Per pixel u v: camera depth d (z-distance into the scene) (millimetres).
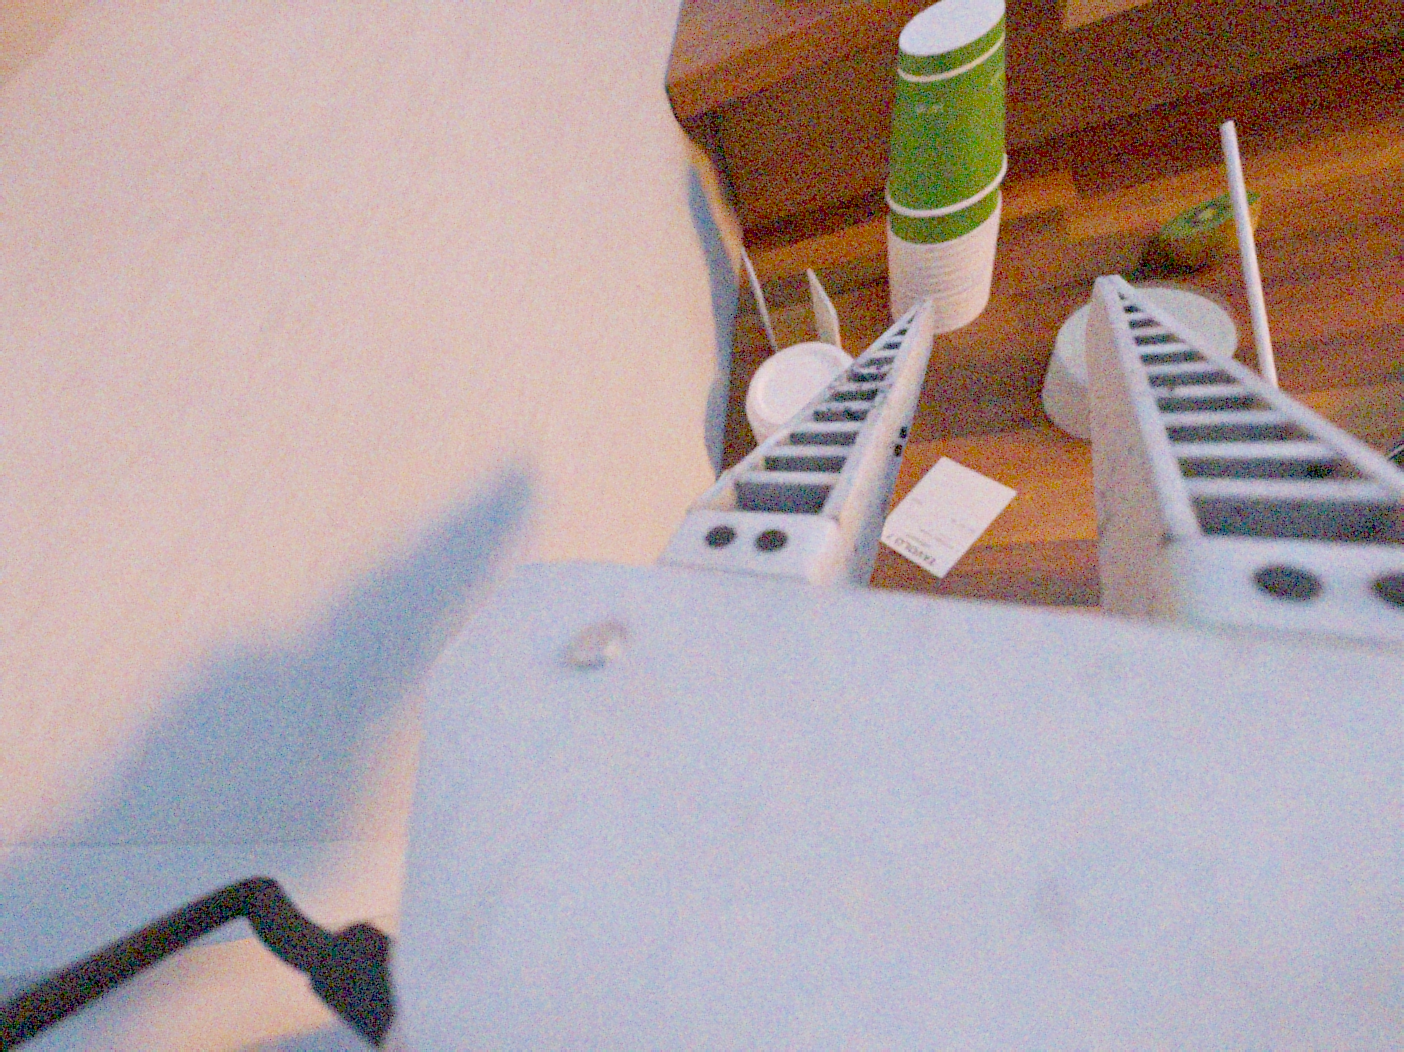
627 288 341
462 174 210
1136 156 475
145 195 119
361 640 161
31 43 104
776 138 545
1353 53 440
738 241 613
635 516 333
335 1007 53
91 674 107
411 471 180
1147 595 59
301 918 63
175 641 120
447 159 203
